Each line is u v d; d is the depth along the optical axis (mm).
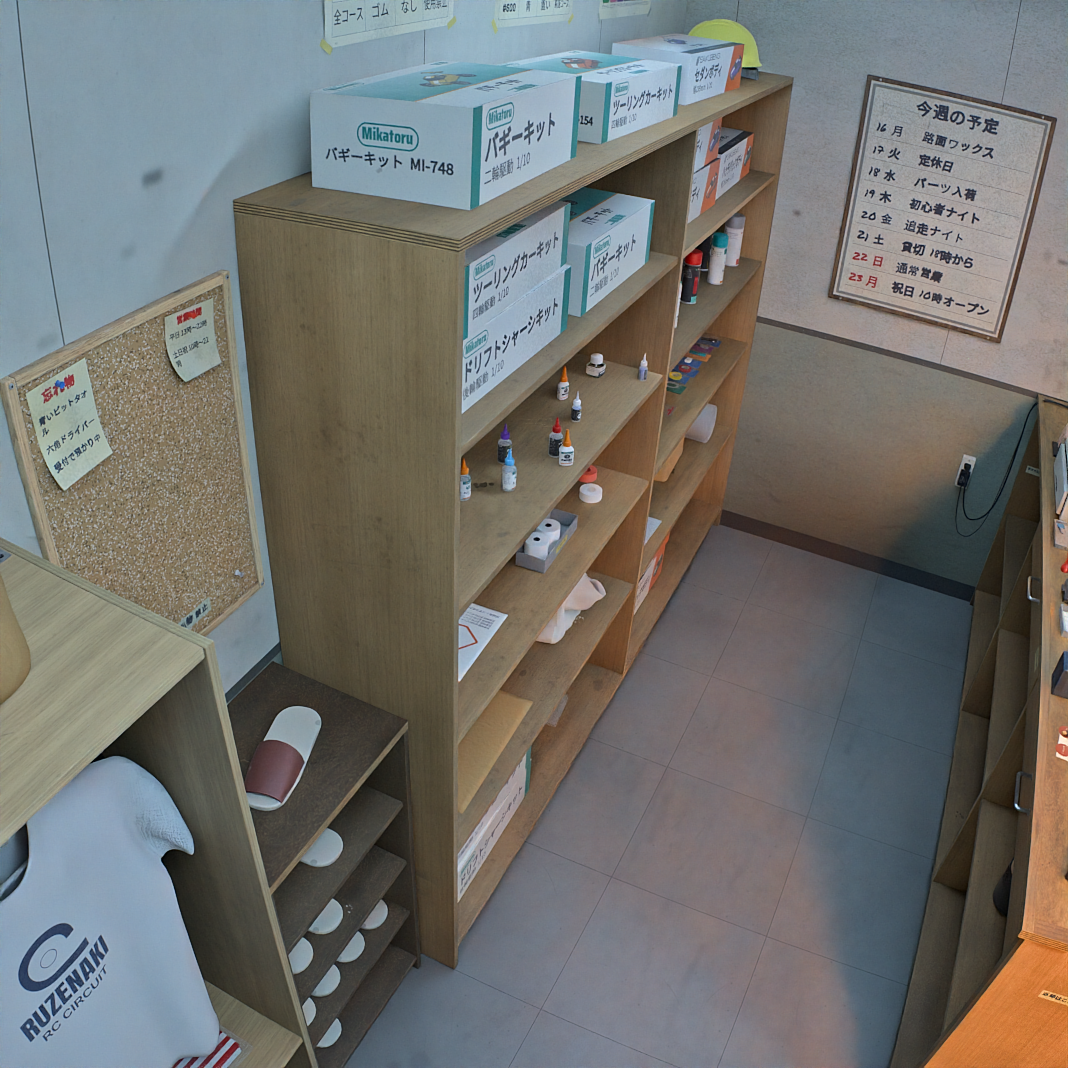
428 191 1351
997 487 3302
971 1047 1572
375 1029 2092
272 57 1335
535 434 2152
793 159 3071
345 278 1344
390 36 1585
